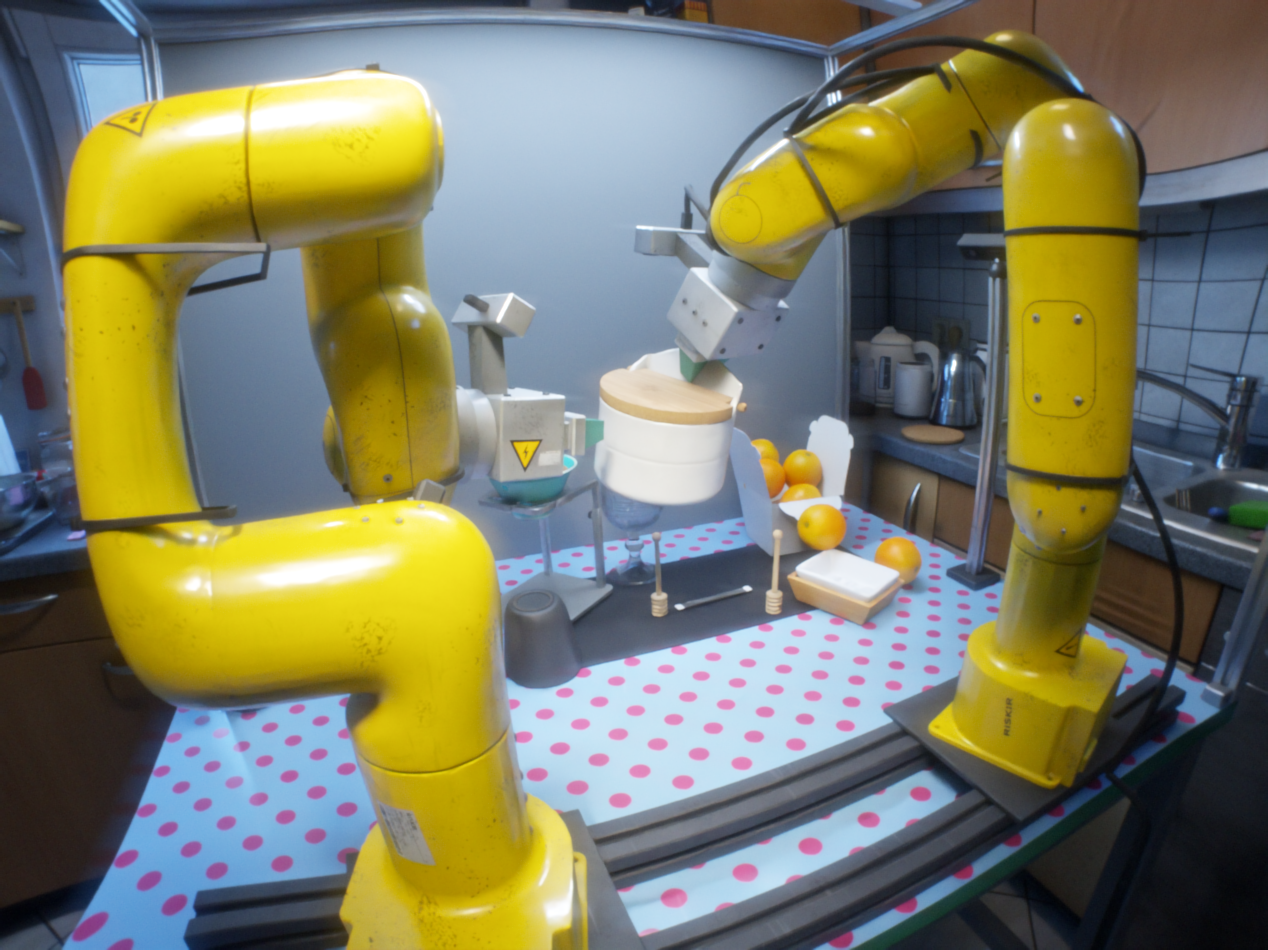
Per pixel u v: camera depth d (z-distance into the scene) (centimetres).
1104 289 27.7
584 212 92.6
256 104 22.1
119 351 20.9
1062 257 28.6
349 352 34.7
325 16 70.9
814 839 45.6
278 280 81.1
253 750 57.2
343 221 25.7
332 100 23.0
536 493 76.8
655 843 42.4
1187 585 71.4
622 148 91.7
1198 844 72.1
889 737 51.3
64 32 113.2
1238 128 74.8
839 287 109.1
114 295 20.6
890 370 155.4
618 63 87.7
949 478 118.7
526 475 50.6
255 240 25.0
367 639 23.7
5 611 85.0
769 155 43.8
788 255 49.4
